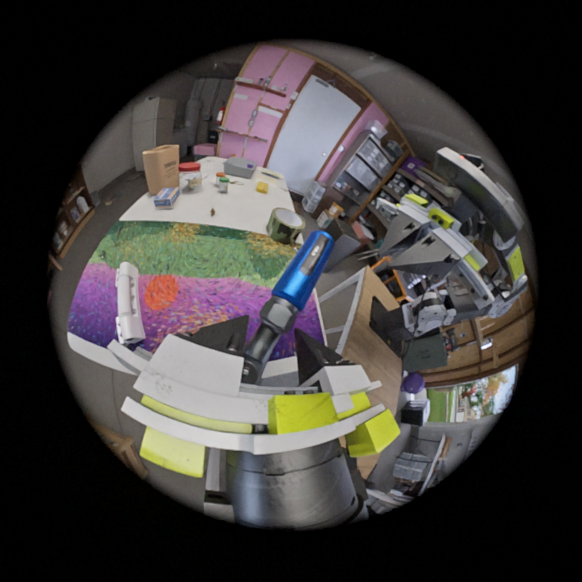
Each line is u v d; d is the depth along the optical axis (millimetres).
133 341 86
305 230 1873
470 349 606
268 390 56
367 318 294
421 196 1121
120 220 122
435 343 971
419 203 95
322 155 1508
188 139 1465
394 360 270
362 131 1015
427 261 75
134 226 147
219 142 1045
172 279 165
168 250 180
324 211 1974
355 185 2038
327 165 1684
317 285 1380
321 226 2089
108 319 70
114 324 76
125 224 132
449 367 837
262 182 484
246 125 918
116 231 113
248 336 188
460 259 52
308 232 1883
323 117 889
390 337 286
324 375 67
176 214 222
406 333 243
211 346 52
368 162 1378
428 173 803
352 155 1318
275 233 314
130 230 139
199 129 1500
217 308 186
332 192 1869
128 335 75
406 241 101
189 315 158
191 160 1704
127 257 123
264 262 277
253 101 585
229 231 274
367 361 225
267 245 307
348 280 535
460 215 55
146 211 176
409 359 1259
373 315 297
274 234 318
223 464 241
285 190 575
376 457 92
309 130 1104
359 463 82
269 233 326
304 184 2031
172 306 149
